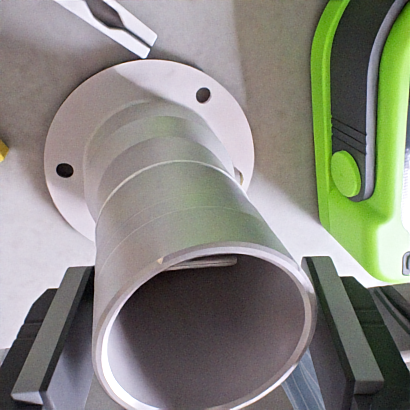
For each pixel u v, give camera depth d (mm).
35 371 84
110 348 95
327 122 178
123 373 97
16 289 197
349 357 82
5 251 187
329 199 195
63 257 195
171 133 141
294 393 927
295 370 964
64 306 97
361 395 80
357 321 89
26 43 152
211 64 170
